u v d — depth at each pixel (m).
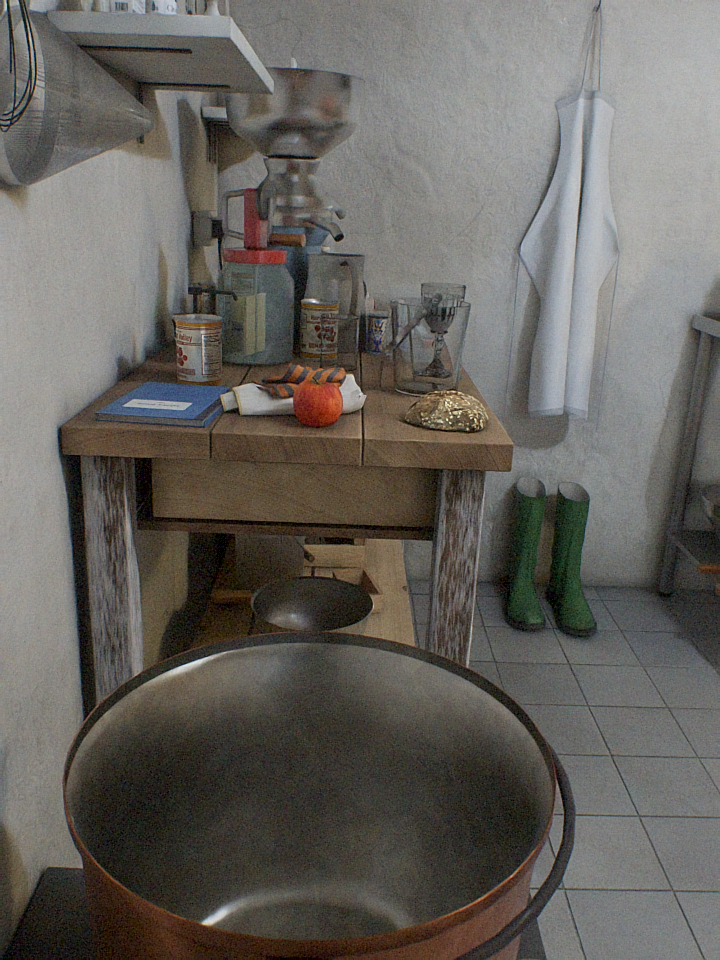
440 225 2.402
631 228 2.406
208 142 2.159
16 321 0.955
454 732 0.853
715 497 2.589
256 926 0.885
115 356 1.378
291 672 0.897
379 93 2.295
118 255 1.373
